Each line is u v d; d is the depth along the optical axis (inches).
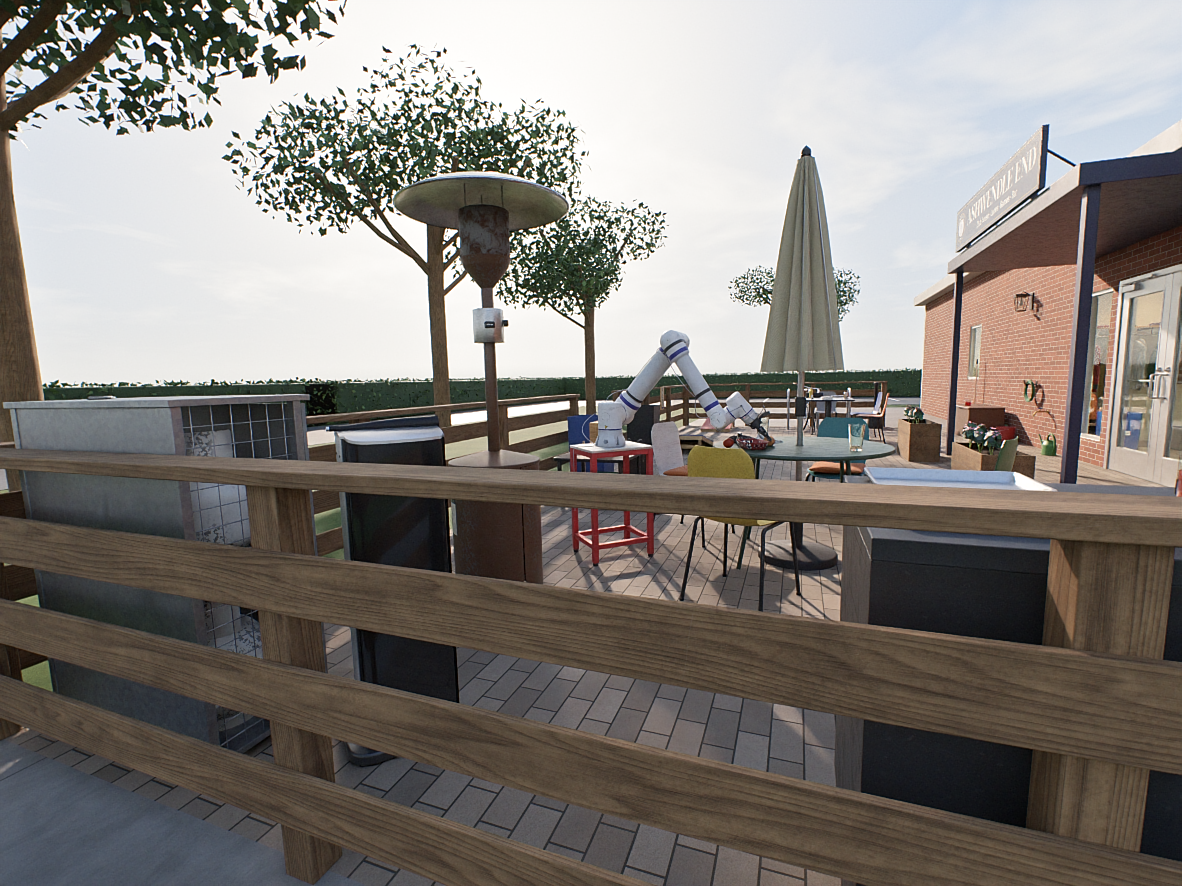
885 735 36.00
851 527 47.43
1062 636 27.97
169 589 51.05
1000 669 27.49
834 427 167.72
